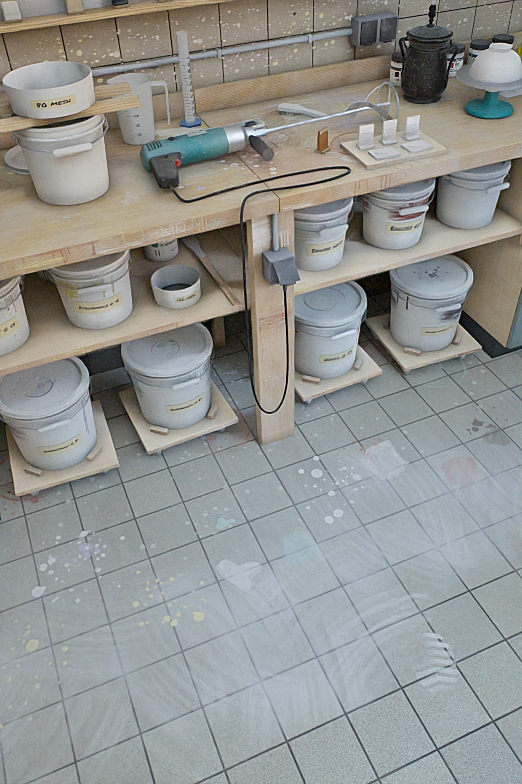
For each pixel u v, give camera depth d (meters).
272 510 2.083
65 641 1.789
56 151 1.544
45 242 1.542
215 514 2.079
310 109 2.043
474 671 1.693
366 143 1.834
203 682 1.695
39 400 1.972
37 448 2.037
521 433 2.287
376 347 2.655
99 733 1.613
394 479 2.158
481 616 1.801
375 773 1.530
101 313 1.823
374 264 2.058
